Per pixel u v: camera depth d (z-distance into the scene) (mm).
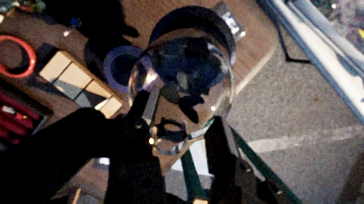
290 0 351
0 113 350
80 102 355
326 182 1588
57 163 53
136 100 101
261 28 374
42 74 330
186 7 212
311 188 1589
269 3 385
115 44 351
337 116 1374
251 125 1308
